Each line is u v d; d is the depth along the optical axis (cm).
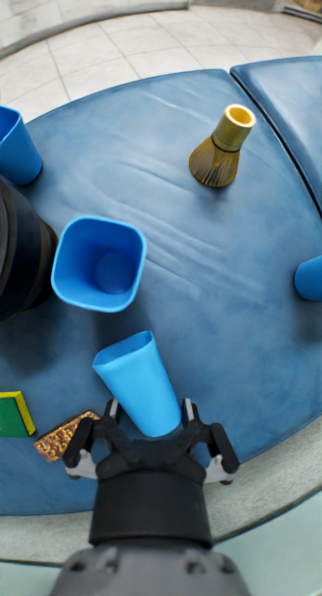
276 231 27.4
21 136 16.9
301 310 27.9
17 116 15.8
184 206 26.6
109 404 22.8
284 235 27.5
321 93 24.0
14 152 17.7
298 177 28.3
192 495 10.9
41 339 25.6
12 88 85.6
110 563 5.6
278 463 28.1
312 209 27.9
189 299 26.9
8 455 25.4
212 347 27.2
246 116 16.8
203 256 27.0
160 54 92.0
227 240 27.1
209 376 27.2
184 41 92.5
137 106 25.4
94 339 26.2
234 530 19.5
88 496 26.5
